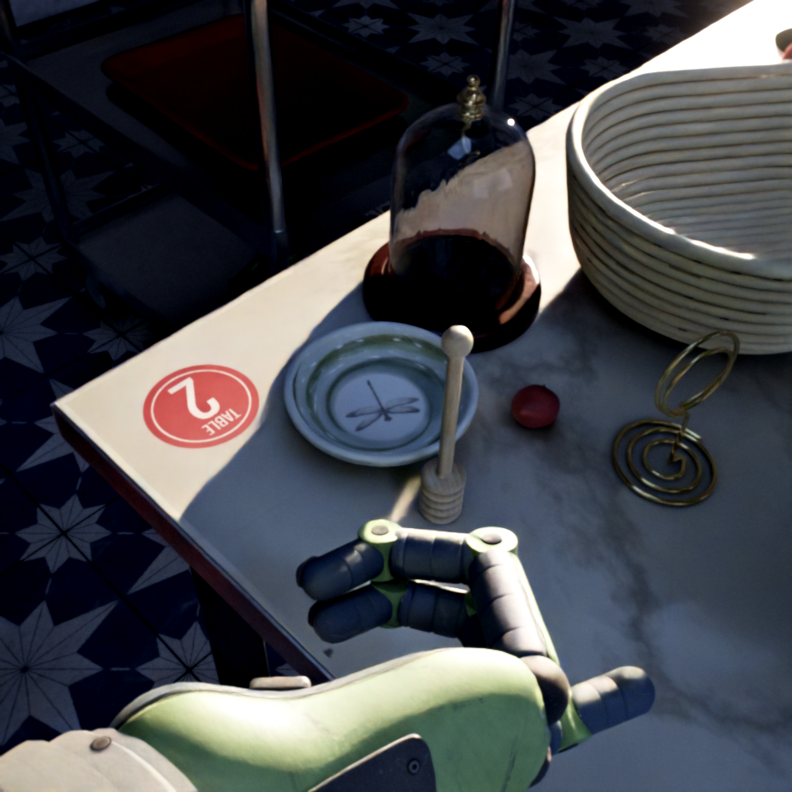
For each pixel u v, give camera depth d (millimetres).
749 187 585
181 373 465
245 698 183
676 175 614
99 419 442
